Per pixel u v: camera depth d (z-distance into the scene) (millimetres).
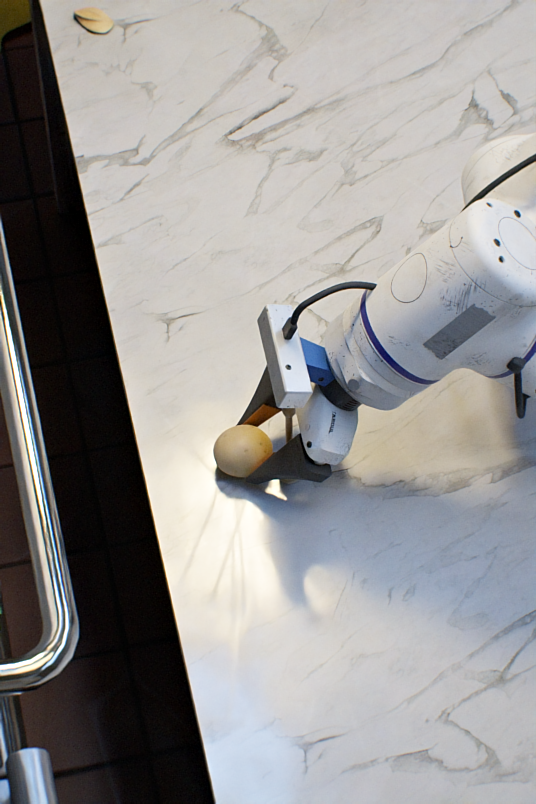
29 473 1535
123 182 2017
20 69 3229
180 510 1802
